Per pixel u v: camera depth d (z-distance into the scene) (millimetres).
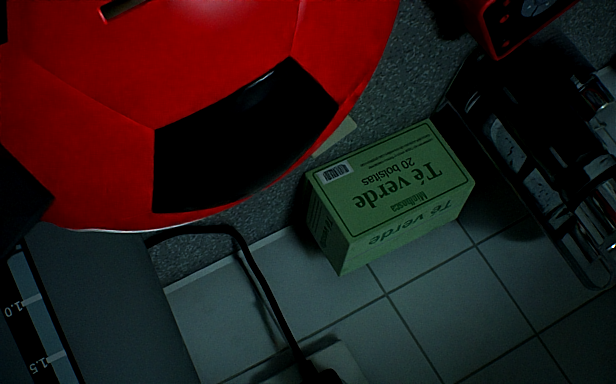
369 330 709
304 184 688
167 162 181
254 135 186
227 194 205
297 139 200
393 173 686
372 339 705
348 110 219
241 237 701
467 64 667
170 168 183
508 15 538
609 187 592
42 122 167
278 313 691
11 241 65
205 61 166
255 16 166
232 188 203
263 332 705
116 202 191
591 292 732
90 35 156
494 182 785
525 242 755
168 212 202
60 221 205
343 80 197
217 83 170
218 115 176
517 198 777
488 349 704
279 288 725
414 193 678
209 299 718
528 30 575
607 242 605
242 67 171
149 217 204
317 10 176
